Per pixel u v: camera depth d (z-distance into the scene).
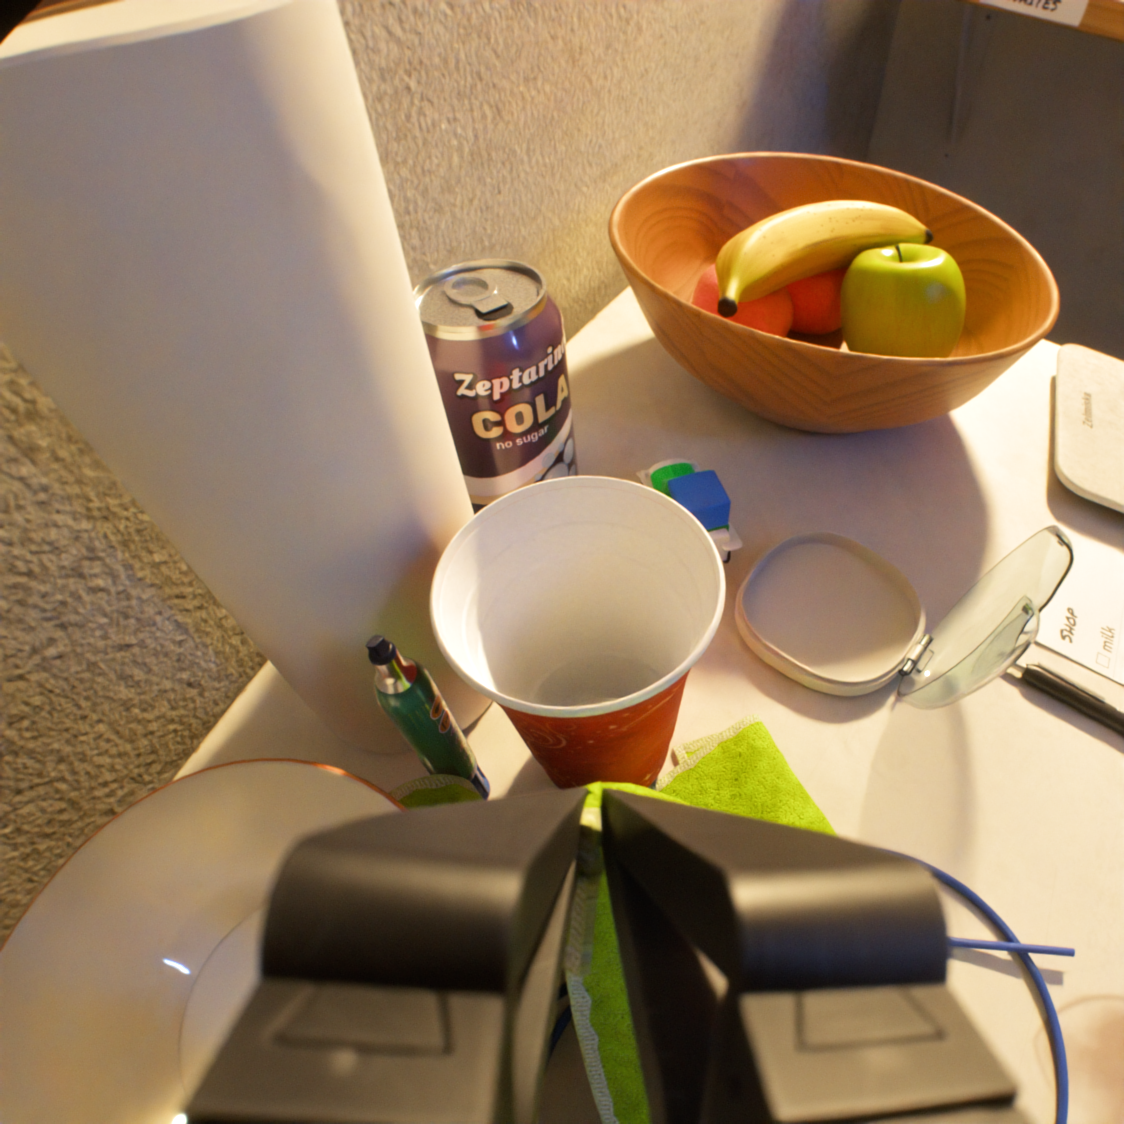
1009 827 0.266
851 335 0.366
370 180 0.122
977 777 0.277
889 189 0.392
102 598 0.212
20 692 0.195
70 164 0.081
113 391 0.111
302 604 0.176
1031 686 0.302
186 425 0.121
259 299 0.111
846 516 0.347
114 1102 0.165
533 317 0.238
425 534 0.190
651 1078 0.079
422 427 0.171
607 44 0.334
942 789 0.273
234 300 0.108
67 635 0.204
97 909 0.173
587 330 0.419
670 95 0.418
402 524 0.178
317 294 0.120
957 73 0.753
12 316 0.098
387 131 0.239
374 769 0.260
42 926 0.160
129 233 0.091
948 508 0.357
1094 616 0.326
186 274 0.100
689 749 0.272
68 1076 0.158
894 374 0.276
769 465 0.362
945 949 0.055
